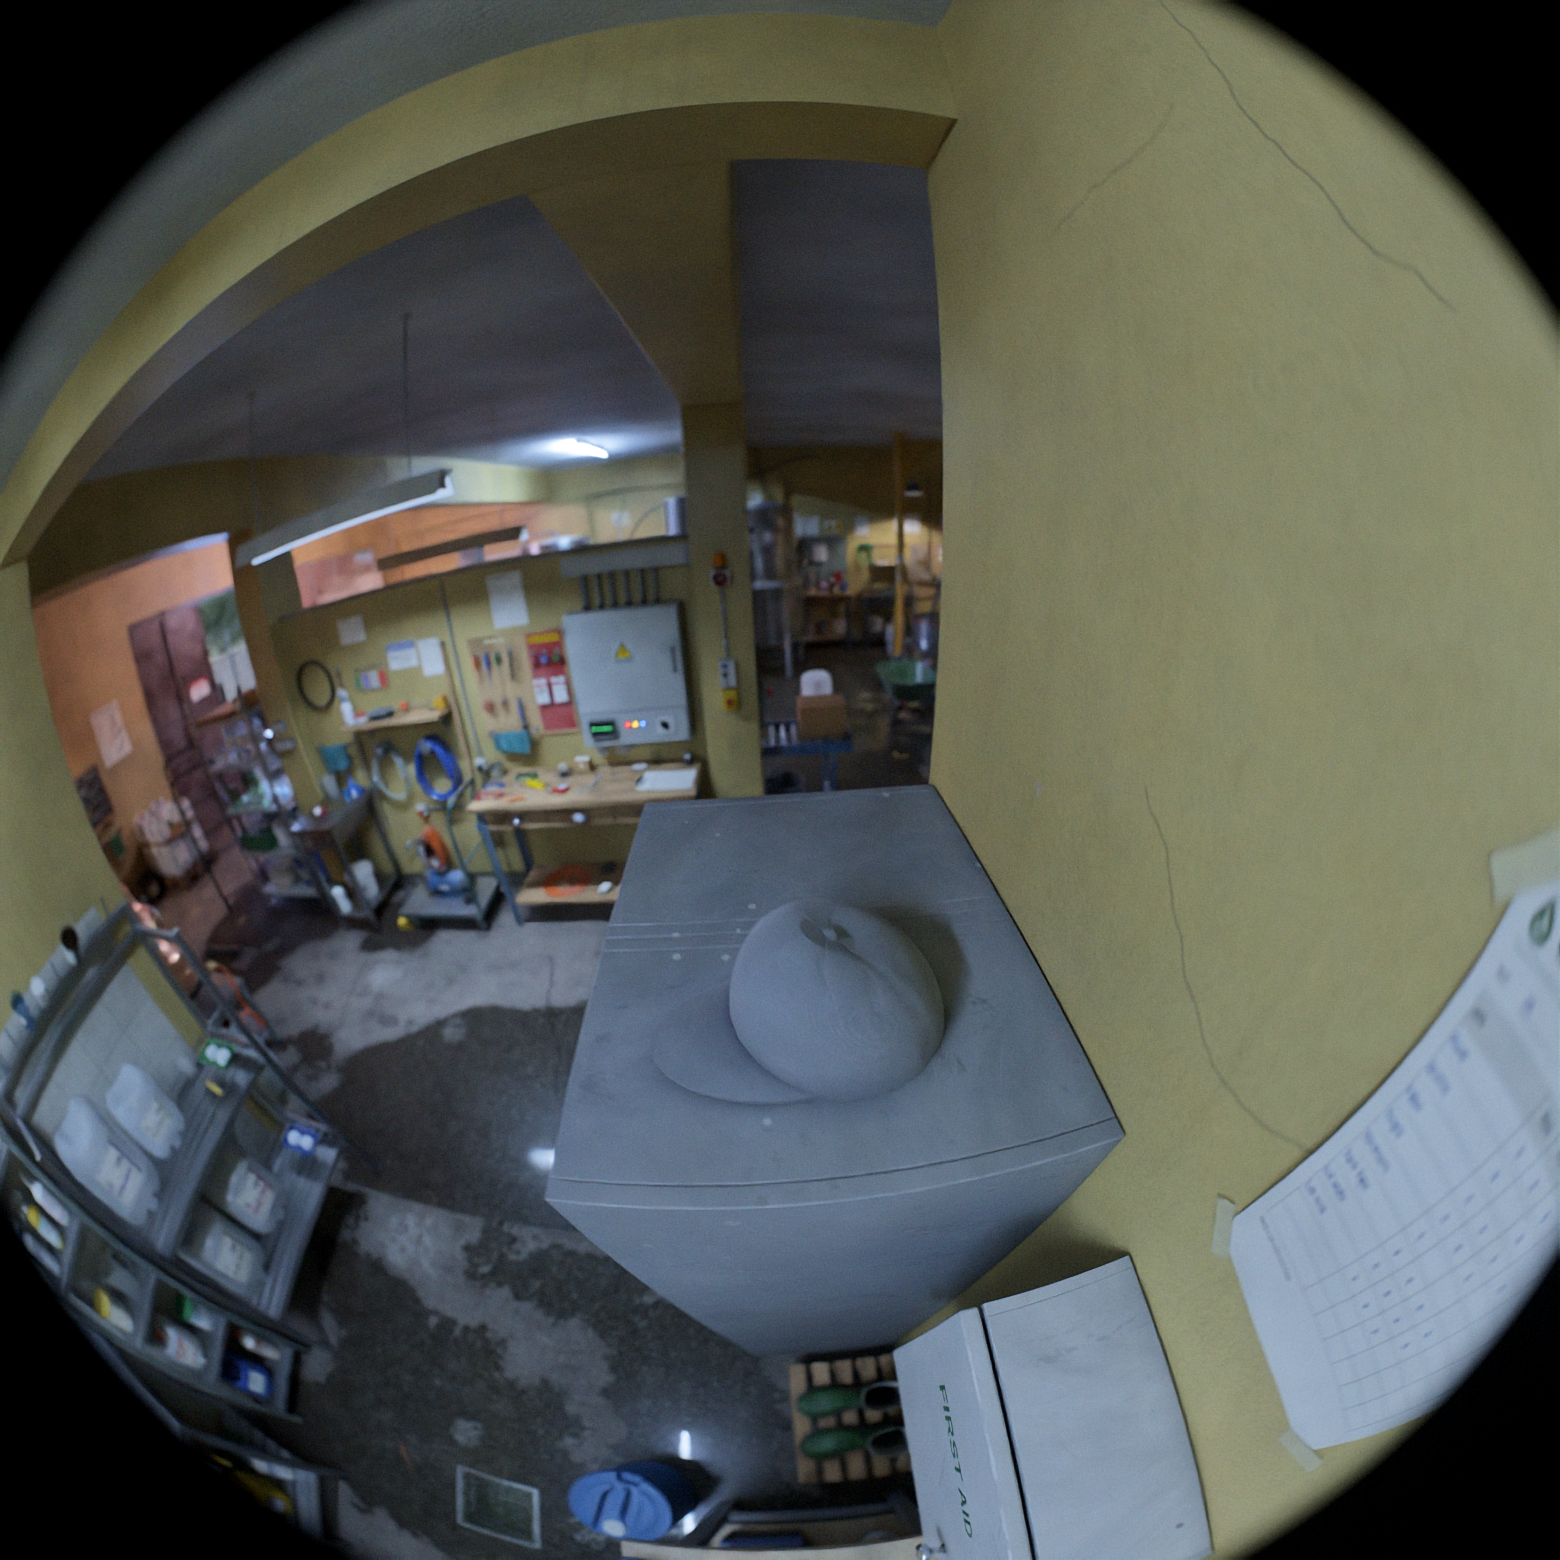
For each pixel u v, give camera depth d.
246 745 2.603
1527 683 0.064
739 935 0.574
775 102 0.288
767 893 0.635
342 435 2.343
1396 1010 0.127
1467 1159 0.056
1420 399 0.075
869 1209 0.332
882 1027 0.377
